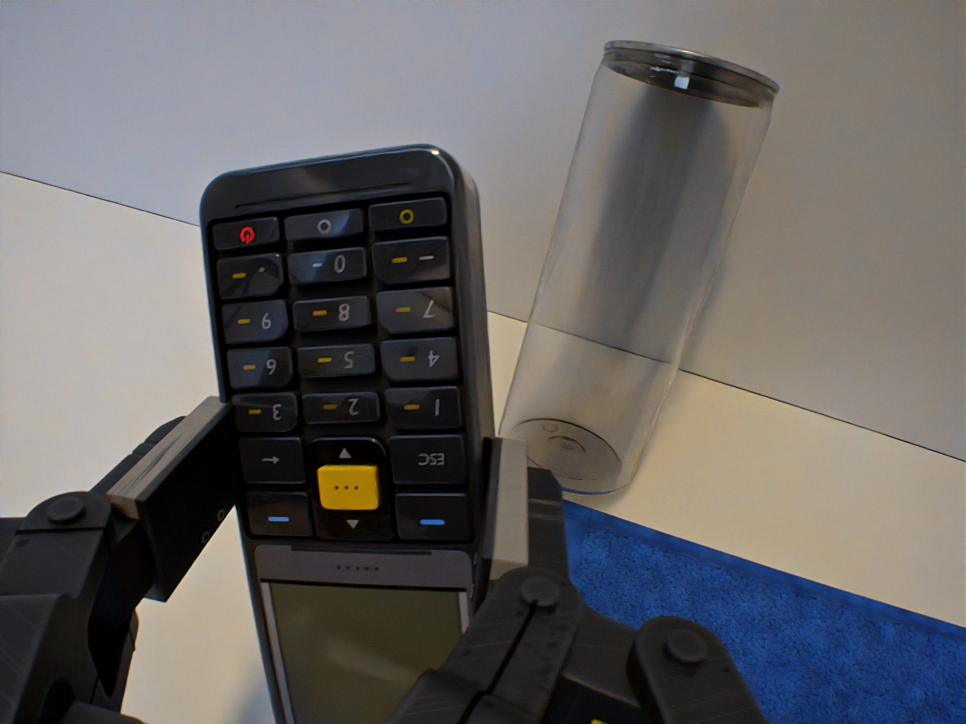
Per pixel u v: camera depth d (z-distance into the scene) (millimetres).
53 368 259
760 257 249
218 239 107
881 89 188
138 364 268
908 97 186
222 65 265
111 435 239
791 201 228
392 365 104
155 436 104
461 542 108
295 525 112
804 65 192
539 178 258
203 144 302
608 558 223
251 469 112
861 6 173
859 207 219
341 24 235
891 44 177
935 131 190
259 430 111
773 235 240
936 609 223
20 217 338
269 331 107
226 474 111
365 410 106
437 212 99
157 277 312
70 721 51
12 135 343
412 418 105
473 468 104
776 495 257
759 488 259
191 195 332
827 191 220
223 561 208
